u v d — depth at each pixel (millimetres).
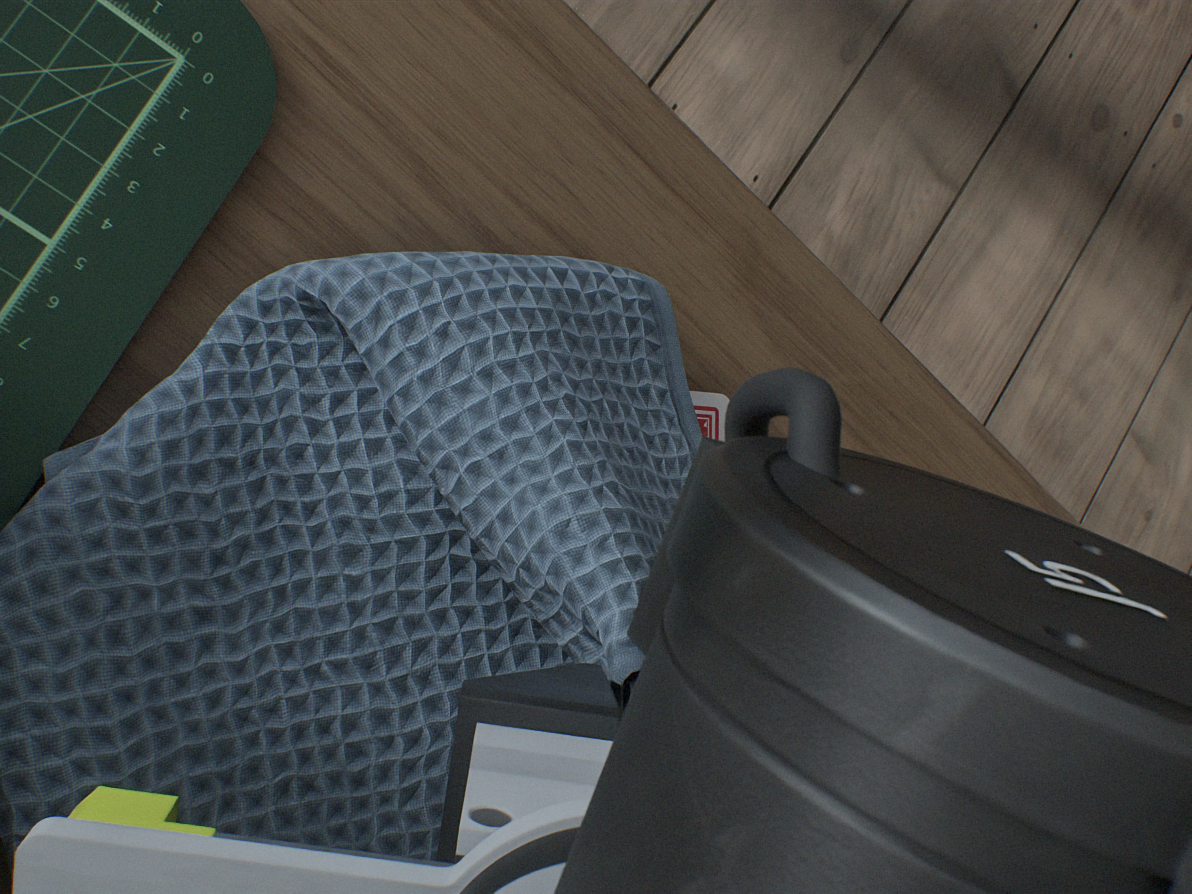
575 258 345
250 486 301
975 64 1457
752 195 391
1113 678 82
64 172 302
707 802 93
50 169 301
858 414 403
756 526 92
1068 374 1488
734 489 97
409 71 346
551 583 294
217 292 320
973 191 1444
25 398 295
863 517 102
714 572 95
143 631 285
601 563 289
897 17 1421
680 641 100
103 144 306
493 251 353
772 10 1339
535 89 362
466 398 302
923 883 84
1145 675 86
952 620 83
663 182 378
